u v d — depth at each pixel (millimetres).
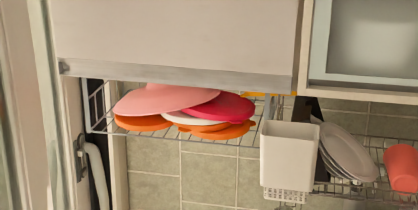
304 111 1190
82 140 1416
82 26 1079
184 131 1158
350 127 1414
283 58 1023
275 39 1012
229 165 1528
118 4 1047
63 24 1085
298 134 1083
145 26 1053
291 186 1067
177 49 1058
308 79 1030
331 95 1032
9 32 957
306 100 1254
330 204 1511
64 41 1099
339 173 1203
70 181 1405
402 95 1009
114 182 1471
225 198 1572
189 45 1050
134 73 1114
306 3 976
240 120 1169
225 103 1235
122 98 1264
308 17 984
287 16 991
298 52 1033
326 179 1186
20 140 1029
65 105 1329
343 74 1012
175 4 1024
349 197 1176
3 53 952
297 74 1050
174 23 1039
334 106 1400
